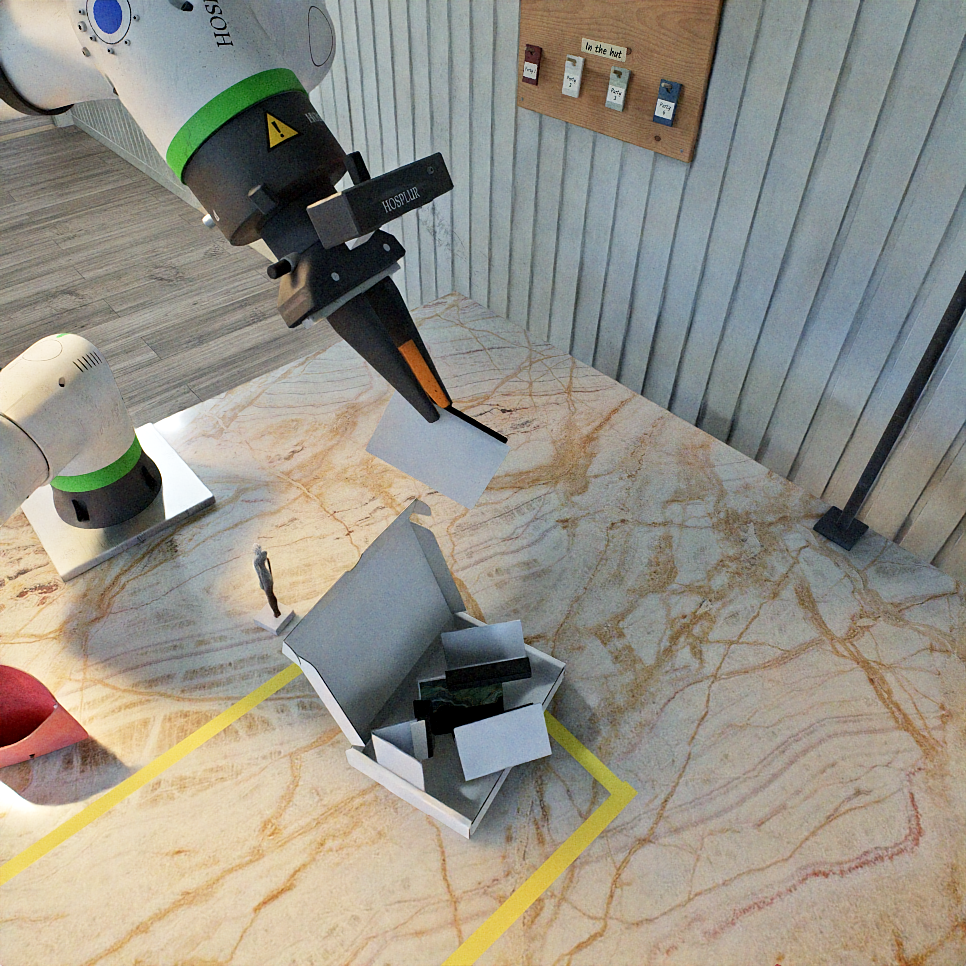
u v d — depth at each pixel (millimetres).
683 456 1132
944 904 651
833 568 965
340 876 672
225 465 1100
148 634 870
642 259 1597
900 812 719
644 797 733
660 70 1315
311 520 1017
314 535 996
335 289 445
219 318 2805
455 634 809
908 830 705
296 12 496
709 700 817
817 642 876
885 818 715
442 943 631
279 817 712
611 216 1597
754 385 1515
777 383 1467
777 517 1035
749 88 1226
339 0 1968
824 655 862
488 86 1692
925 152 1061
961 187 1040
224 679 827
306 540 989
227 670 836
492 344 1361
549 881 672
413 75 1887
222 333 2724
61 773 737
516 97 1646
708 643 874
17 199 3731
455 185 1963
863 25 1040
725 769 756
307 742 772
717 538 1003
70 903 643
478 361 1318
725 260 1426
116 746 762
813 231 1256
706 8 1191
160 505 1013
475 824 693
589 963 620
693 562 970
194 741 769
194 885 661
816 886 667
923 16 974
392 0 1798
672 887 668
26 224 3484
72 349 871
